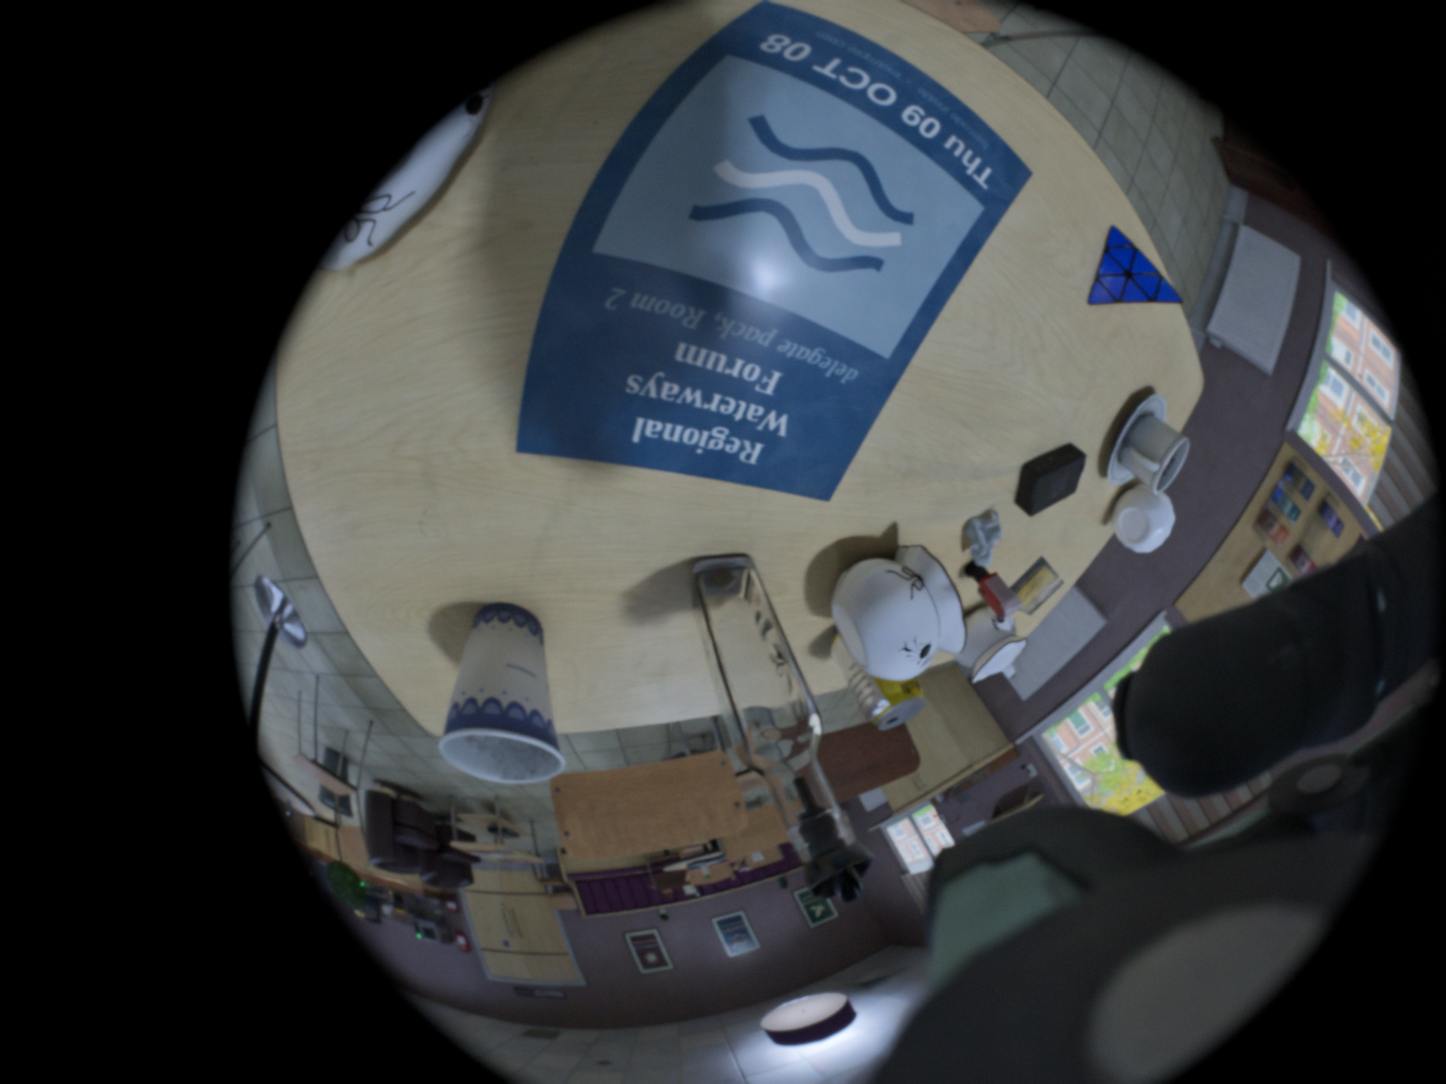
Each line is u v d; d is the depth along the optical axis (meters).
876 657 0.281
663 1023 1.978
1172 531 1.686
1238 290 0.812
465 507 0.145
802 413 0.213
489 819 1.595
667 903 3.571
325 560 0.076
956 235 0.154
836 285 0.161
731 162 0.090
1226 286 0.873
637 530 0.221
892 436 0.257
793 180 0.108
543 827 2.455
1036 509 0.368
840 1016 1.660
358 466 0.077
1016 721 2.713
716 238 0.120
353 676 0.585
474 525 0.155
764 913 4.022
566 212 0.077
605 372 0.144
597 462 0.178
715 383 0.177
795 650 0.406
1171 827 1.485
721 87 0.051
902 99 0.074
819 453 0.239
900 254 0.157
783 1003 2.653
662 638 0.302
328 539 0.074
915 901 3.720
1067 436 0.343
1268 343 0.788
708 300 0.142
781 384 0.194
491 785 1.583
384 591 0.129
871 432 0.247
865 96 0.071
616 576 0.237
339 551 0.086
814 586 0.341
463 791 1.488
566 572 0.214
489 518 0.159
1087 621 2.156
